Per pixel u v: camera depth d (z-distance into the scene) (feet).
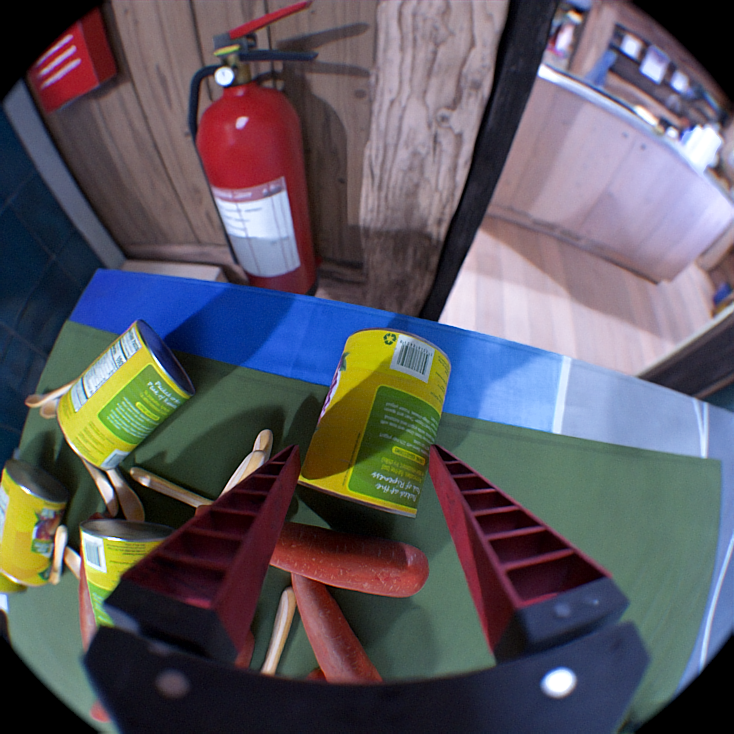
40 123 0.861
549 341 4.237
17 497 0.417
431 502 0.727
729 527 0.613
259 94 0.875
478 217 1.657
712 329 2.310
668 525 0.665
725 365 2.032
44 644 0.357
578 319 4.445
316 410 0.809
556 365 0.894
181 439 0.756
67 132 1.092
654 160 2.735
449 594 0.631
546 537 0.288
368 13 0.701
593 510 0.710
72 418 0.514
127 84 0.911
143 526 0.588
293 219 1.447
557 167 3.754
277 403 0.811
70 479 0.664
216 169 1.053
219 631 0.181
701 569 0.561
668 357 3.197
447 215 1.730
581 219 4.473
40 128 0.889
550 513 0.713
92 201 1.822
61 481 0.655
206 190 1.784
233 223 1.360
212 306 0.926
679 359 2.933
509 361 0.891
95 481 0.676
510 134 1.117
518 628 0.173
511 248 4.954
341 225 1.977
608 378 0.885
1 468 1.193
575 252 5.110
